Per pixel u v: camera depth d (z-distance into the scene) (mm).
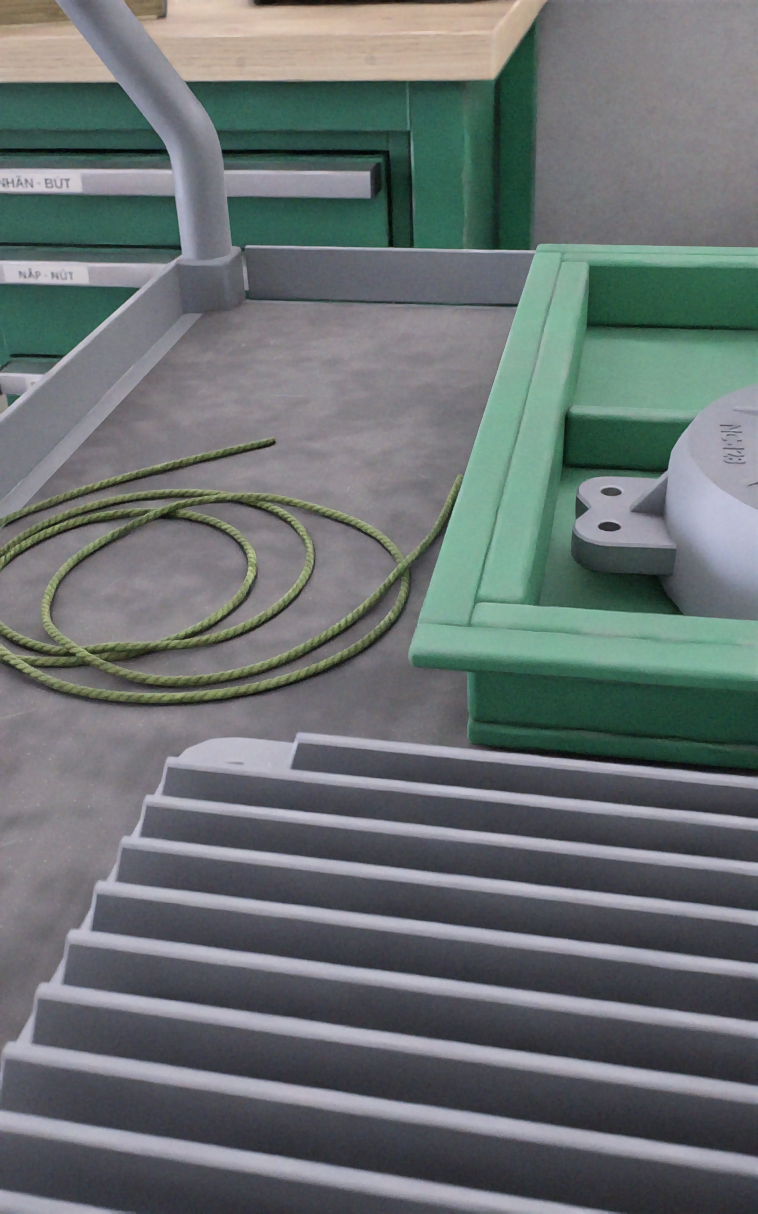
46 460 498
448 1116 186
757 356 526
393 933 219
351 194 1170
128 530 437
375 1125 189
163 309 613
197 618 390
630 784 253
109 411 537
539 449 387
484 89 1279
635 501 371
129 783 324
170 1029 206
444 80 1111
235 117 1191
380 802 252
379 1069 201
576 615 307
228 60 1135
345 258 637
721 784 248
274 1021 202
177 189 616
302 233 1235
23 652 378
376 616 388
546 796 259
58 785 324
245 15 1230
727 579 332
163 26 1183
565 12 1810
